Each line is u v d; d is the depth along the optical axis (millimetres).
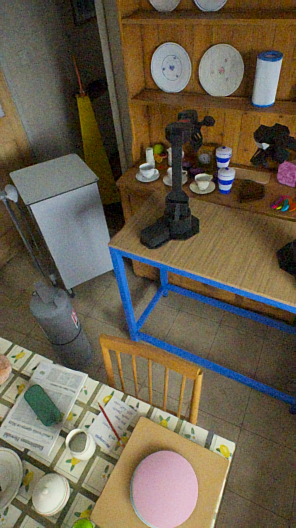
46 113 2814
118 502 856
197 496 843
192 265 1287
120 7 1406
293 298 1141
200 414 1740
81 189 1866
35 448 988
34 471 950
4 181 2448
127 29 1495
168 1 1452
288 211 1539
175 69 1649
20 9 2324
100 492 905
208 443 972
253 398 1783
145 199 1845
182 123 1226
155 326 2155
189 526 812
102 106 3383
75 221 1985
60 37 2728
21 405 1085
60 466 955
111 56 1786
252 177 1763
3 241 2580
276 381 1842
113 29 1682
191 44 1547
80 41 2953
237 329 2099
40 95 2700
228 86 1588
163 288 2209
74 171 1954
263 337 2046
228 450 957
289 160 1739
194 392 1099
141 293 2365
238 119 1700
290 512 1424
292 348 1980
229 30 1444
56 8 2610
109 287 2426
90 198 1937
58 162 2049
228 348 2007
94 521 831
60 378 1145
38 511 834
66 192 1806
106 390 1109
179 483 865
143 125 1889
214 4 1384
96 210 2015
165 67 1663
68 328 1662
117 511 843
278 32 1376
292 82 1482
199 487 869
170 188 1745
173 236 1405
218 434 1665
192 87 1685
